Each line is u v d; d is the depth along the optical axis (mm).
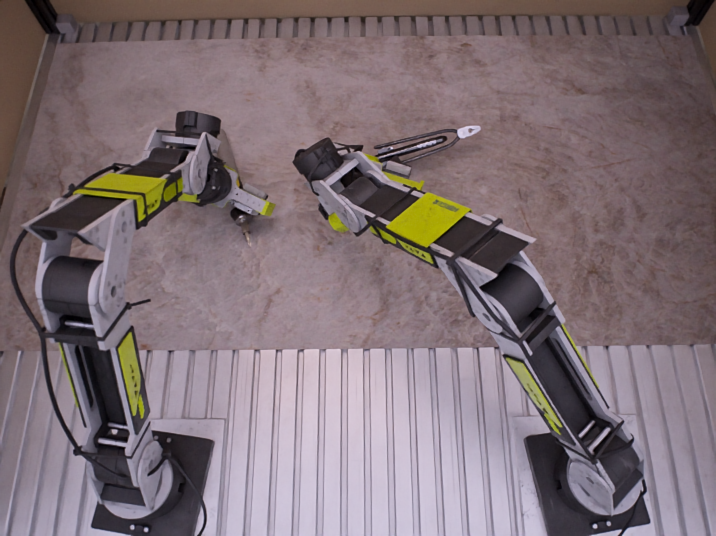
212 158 798
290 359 914
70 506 832
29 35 1124
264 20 1311
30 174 1052
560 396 700
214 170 827
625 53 1147
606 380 896
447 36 1168
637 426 859
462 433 869
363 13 1185
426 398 888
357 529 818
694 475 851
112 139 1079
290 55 1153
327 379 901
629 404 881
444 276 965
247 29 1183
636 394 895
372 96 1111
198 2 1154
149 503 727
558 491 805
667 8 1171
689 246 982
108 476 695
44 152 1070
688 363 904
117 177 658
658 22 1181
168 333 932
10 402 895
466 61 1142
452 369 907
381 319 937
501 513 824
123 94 1120
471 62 1141
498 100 1104
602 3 1161
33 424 878
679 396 896
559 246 984
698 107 1095
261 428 873
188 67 1144
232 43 1167
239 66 1143
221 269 974
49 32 1179
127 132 1085
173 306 950
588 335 923
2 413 885
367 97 1110
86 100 1116
